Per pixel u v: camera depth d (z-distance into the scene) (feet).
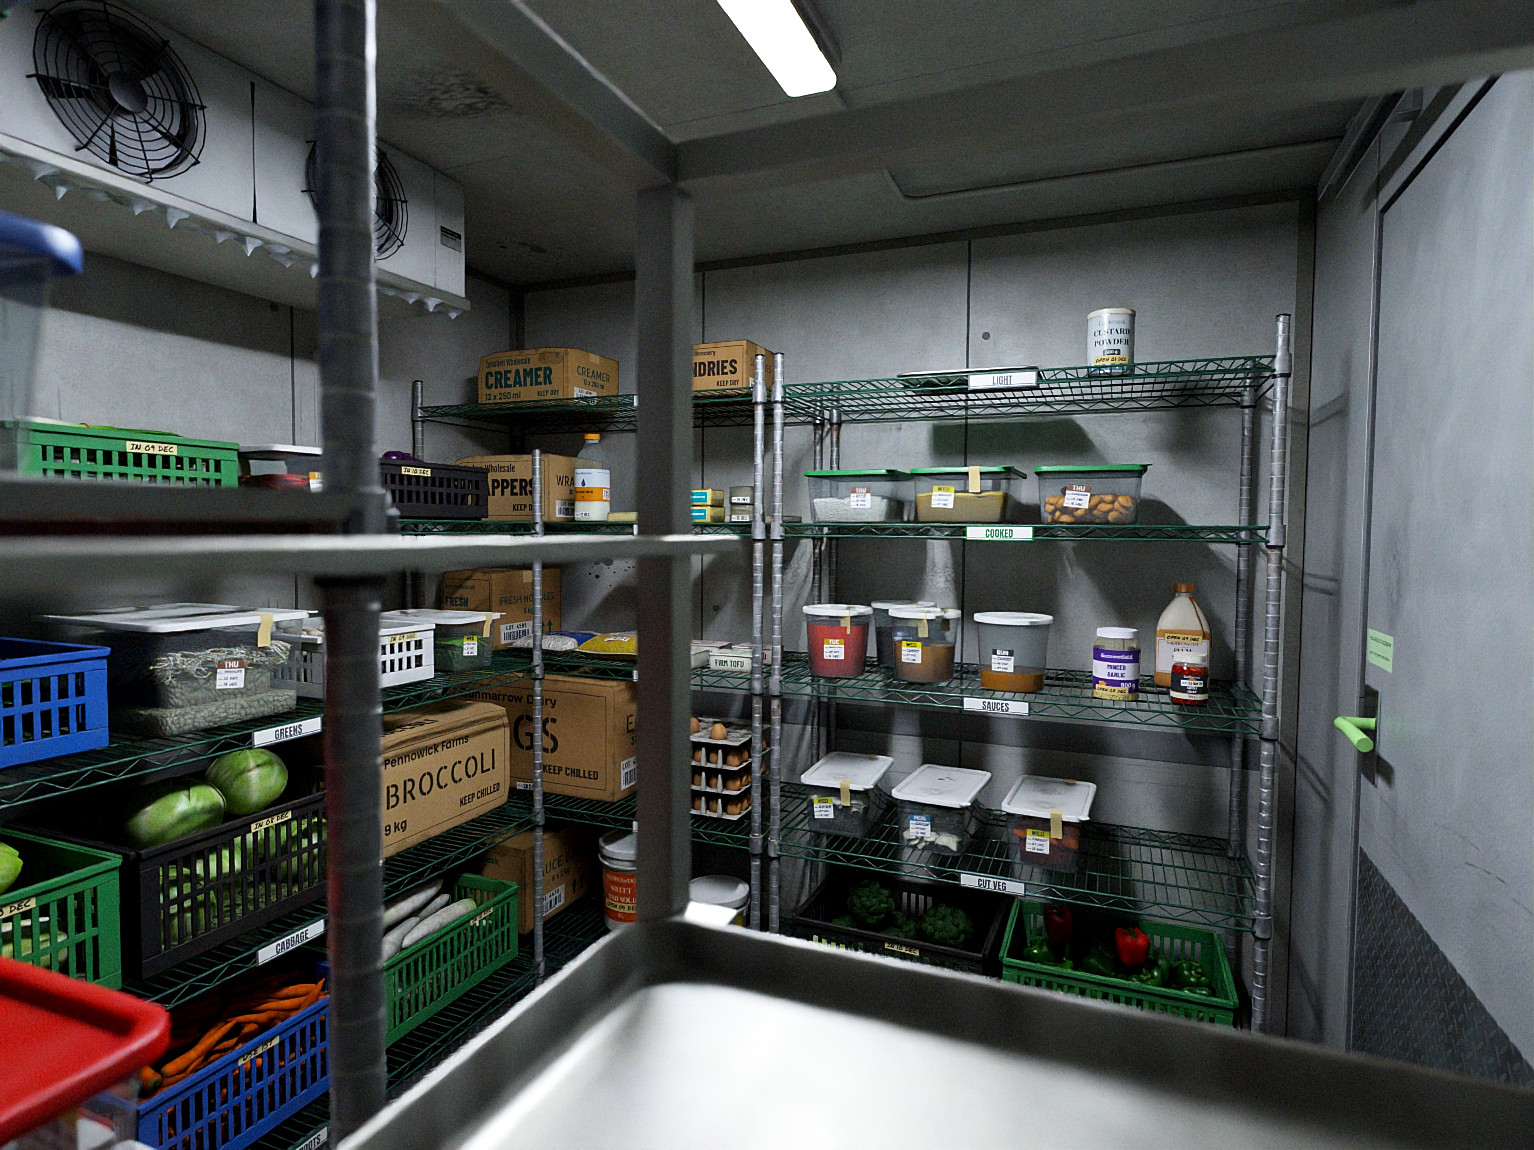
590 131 1.344
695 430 8.986
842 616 6.965
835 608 7.414
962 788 7.044
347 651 1.324
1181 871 7.367
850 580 8.401
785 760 8.739
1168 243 7.219
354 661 1.330
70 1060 1.243
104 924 4.581
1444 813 3.947
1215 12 4.549
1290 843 7.040
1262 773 5.684
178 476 5.013
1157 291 7.265
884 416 8.208
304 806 5.692
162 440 4.897
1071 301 7.529
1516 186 3.390
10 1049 1.268
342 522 1.299
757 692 7.033
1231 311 7.061
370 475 1.337
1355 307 5.605
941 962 6.757
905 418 8.074
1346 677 5.584
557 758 8.186
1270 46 1.193
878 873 8.407
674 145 1.555
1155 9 4.528
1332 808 5.846
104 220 4.939
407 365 8.332
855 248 8.247
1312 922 6.326
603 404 7.952
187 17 4.670
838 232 7.961
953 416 7.903
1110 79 1.272
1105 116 1.282
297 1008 6.105
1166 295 7.240
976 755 7.998
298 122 5.502
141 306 6.059
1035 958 7.122
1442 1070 3.872
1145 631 7.403
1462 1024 3.669
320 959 6.472
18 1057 1.249
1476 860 3.592
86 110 4.453
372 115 1.329
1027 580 7.762
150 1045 1.255
